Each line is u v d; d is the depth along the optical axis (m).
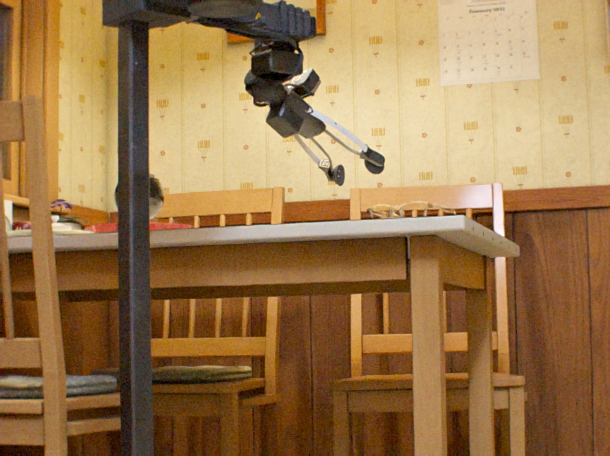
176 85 3.635
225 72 3.593
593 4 3.295
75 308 3.437
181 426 3.543
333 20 3.509
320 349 3.441
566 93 3.298
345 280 2.161
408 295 3.381
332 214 3.450
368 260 2.152
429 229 2.056
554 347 3.253
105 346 3.609
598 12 3.290
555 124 3.301
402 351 3.158
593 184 3.258
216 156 3.579
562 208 3.267
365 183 3.442
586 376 3.222
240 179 3.552
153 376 2.823
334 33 3.505
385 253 2.144
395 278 2.135
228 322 3.527
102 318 3.599
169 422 3.555
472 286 2.518
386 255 2.143
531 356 3.269
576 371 3.230
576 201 3.256
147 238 1.813
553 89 3.310
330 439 3.411
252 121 3.555
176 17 1.820
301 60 2.024
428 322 2.104
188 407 2.801
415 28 3.437
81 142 3.520
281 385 3.465
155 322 3.593
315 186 3.484
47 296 1.986
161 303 3.592
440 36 3.413
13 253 2.359
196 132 3.604
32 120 1.967
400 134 3.425
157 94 3.651
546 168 3.298
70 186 3.443
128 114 1.813
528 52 3.337
